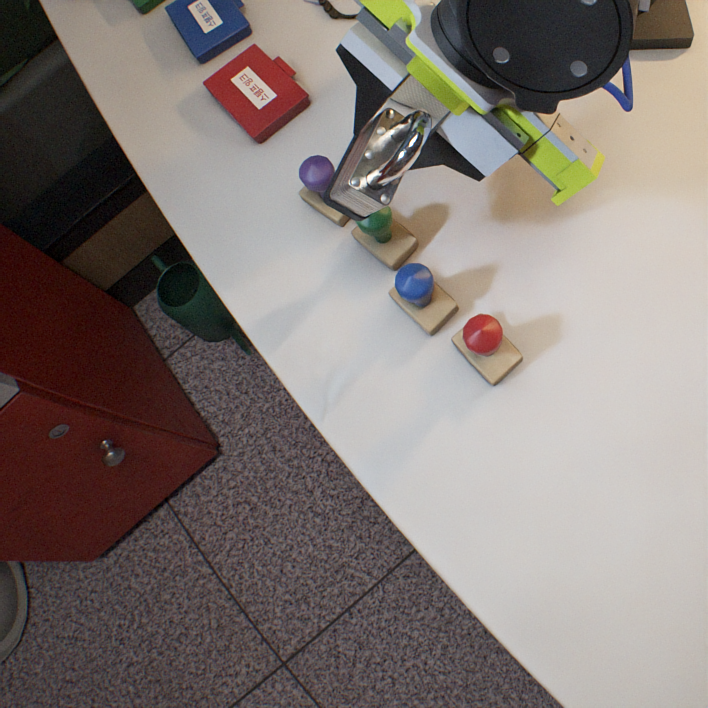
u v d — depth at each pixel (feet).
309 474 3.700
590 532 1.395
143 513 3.338
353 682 3.211
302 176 1.542
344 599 3.408
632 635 1.302
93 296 3.424
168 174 1.747
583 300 1.624
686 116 1.862
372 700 3.173
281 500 3.627
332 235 1.680
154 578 3.374
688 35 1.927
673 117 1.860
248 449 3.743
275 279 1.625
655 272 1.659
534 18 0.711
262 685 3.164
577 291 1.633
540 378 1.540
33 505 2.433
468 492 1.425
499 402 1.513
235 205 1.710
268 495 3.635
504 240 1.686
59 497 2.566
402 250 1.607
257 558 3.476
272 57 1.925
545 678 1.260
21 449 2.153
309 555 3.502
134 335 3.655
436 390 1.521
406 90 1.827
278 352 1.546
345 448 1.456
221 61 1.918
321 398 1.503
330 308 1.597
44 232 3.202
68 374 2.442
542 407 1.511
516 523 1.400
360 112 1.191
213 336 3.899
